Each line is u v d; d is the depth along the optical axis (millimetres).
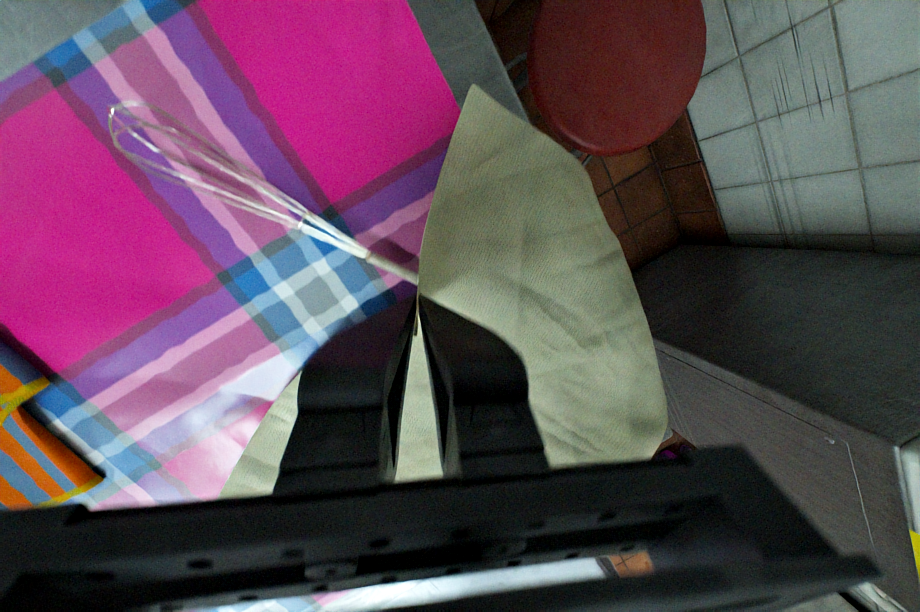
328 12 137
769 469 600
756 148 726
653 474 63
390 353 78
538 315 179
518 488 59
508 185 158
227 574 64
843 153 597
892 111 516
